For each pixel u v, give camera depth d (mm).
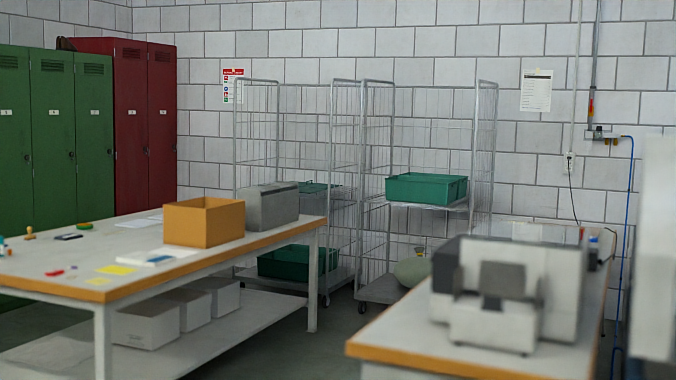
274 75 5667
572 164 4716
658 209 1758
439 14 5044
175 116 6072
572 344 2083
